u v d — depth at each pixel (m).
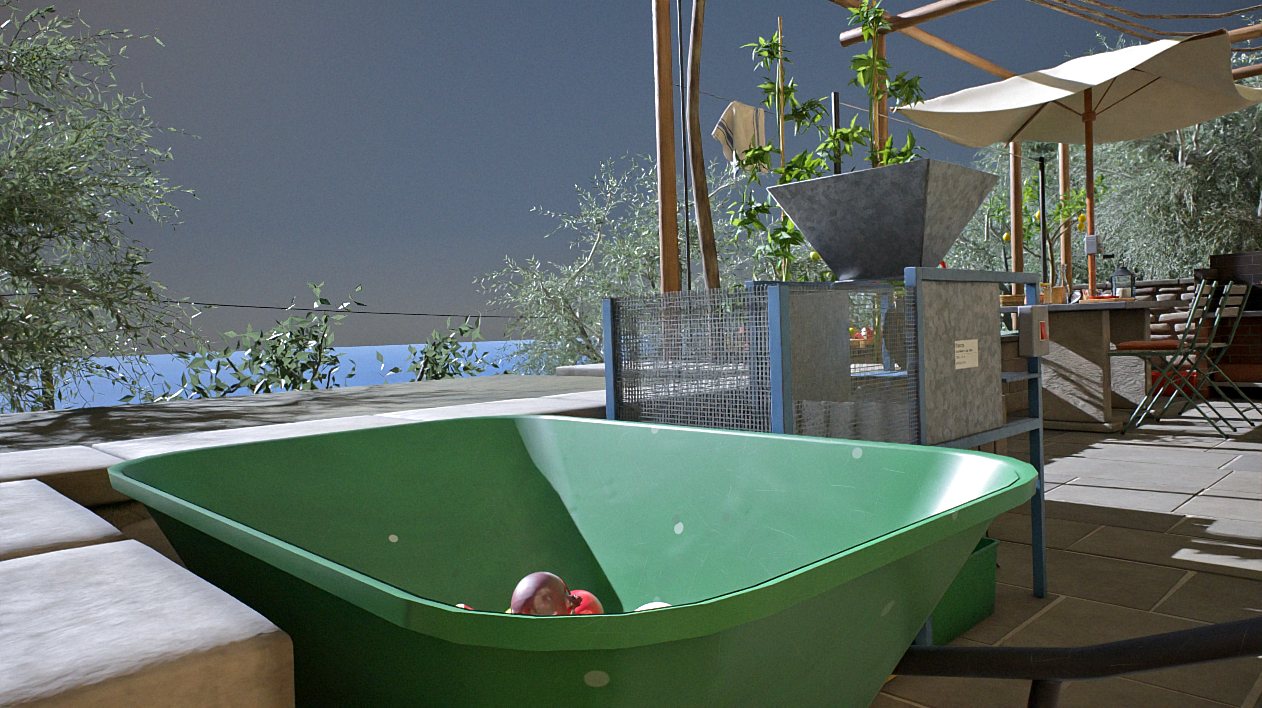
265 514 0.980
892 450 0.836
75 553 0.618
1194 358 6.844
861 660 0.615
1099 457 3.973
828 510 0.865
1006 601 2.030
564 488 1.162
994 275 1.849
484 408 1.683
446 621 0.388
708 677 0.441
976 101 5.068
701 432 1.024
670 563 0.990
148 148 4.607
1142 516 2.810
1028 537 2.599
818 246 1.950
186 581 0.536
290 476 1.038
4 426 2.116
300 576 0.500
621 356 1.568
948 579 0.659
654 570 1.004
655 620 0.375
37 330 3.322
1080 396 4.869
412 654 0.459
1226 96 5.261
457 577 1.035
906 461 0.822
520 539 1.122
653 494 1.044
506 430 1.252
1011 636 1.805
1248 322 6.544
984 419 1.832
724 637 0.427
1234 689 1.520
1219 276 6.634
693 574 0.961
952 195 1.776
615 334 1.580
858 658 0.607
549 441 1.218
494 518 1.136
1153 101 5.384
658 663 0.411
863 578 0.520
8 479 0.991
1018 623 1.884
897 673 0.753
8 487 0.926
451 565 1.045
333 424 1.477
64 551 0.628
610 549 1.066
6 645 0.426
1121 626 1.840
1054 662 0.665
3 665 0.399
